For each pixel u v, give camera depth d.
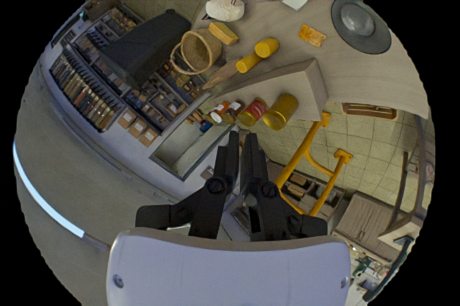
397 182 0.604
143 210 0.054
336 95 0.307
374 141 0.740
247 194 0.069
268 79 0.339
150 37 0.914
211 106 3.304
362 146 0.918
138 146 2.226
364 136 0.826
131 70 0.947
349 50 0.158
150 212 0.054
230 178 0.065
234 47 0.434
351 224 1.165
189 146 5.235
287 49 0.302
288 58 0.331
